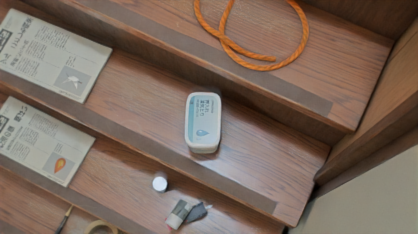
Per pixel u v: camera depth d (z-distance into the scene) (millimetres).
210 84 1097
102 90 1137
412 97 546
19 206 1494
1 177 1521
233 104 1126
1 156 1314
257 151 1092
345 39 932
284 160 1086
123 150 1320
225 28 939
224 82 1039
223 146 1096
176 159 1086
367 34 935
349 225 657
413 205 453
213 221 1263
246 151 1092
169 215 1199
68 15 1127
